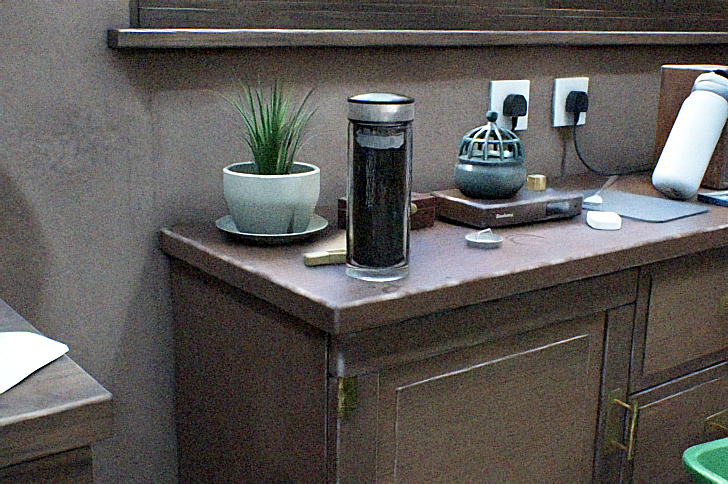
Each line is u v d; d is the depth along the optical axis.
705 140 1.456
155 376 1.285
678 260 1.284
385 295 0.949
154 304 1.261
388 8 1.442
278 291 0.996
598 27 1.747
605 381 1.238
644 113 1.827
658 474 1.362
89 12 1.127
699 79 1.499
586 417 1.239
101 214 1.189
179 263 1.229
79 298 1.194
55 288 1.172
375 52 1.400
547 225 1.282
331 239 1.181
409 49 1.438
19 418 0.557
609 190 1.532
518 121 1.600
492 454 1.133
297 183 1.132
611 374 1.243
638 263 1.199
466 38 1.457
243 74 1.272
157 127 1.211
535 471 1.193
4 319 0.731
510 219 1.255
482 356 1.089
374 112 0.952
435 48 1.469
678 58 1.857
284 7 1.330
